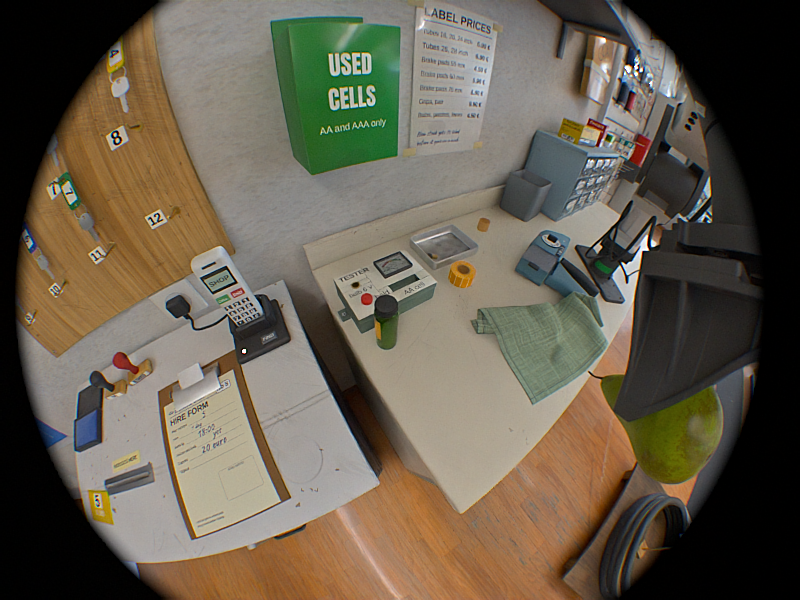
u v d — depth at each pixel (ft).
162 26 0.273
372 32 0.541
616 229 1.071
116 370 0.960
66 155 0.291
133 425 0.781
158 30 0.275
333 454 0.847
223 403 0.932
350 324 1.258
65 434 0.853
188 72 0.499
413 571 2.073
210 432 0.836
